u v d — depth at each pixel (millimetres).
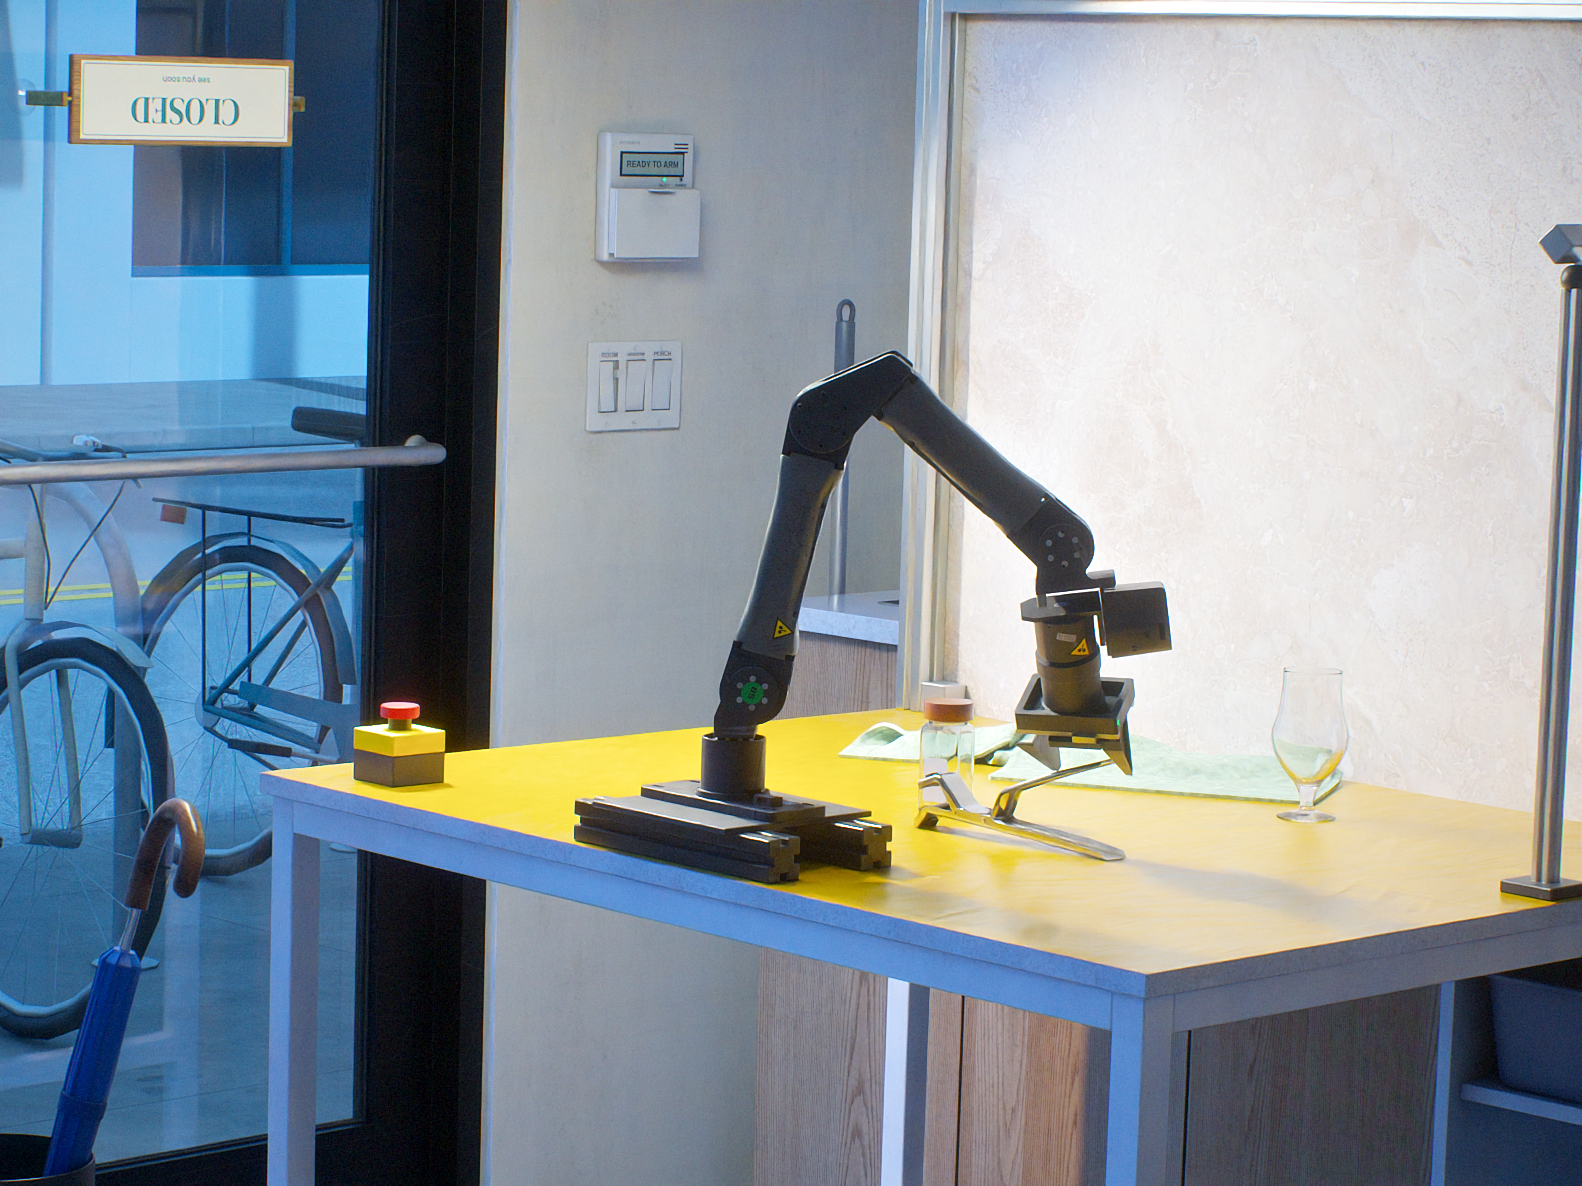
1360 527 4595
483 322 5378
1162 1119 3602
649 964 5666
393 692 5409
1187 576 4782
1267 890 3955
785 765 4617
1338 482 4614
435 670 5445
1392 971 3790
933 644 5063
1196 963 3604
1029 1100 5260
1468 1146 4739
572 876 4111
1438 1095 4713
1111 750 4038
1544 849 3965
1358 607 4603
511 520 5418
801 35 5686
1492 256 4444
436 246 5383
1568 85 4359
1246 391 4703
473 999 5482
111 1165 5193
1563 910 3936
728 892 3932
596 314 5482
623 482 5545
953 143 4994
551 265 5420
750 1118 5830
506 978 5491
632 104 5488
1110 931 3734
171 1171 5239
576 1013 5583
